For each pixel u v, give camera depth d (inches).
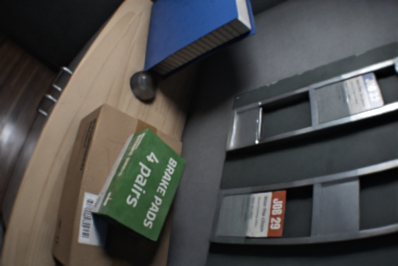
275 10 29.00
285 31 25.42
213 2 20.75
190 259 18.58
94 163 15.06
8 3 33.45
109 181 14.82
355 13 19.01
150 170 15.39
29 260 12.89
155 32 26.64
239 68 27.78
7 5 33.89
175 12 24.81
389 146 11.57
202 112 28.27
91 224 13.68
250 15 20.87
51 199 16.01
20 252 12.57
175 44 23.18
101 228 14.10
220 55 32.23
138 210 13.97
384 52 14.35
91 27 38.67
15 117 42.15
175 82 29.58
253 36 29.27
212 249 16.99
